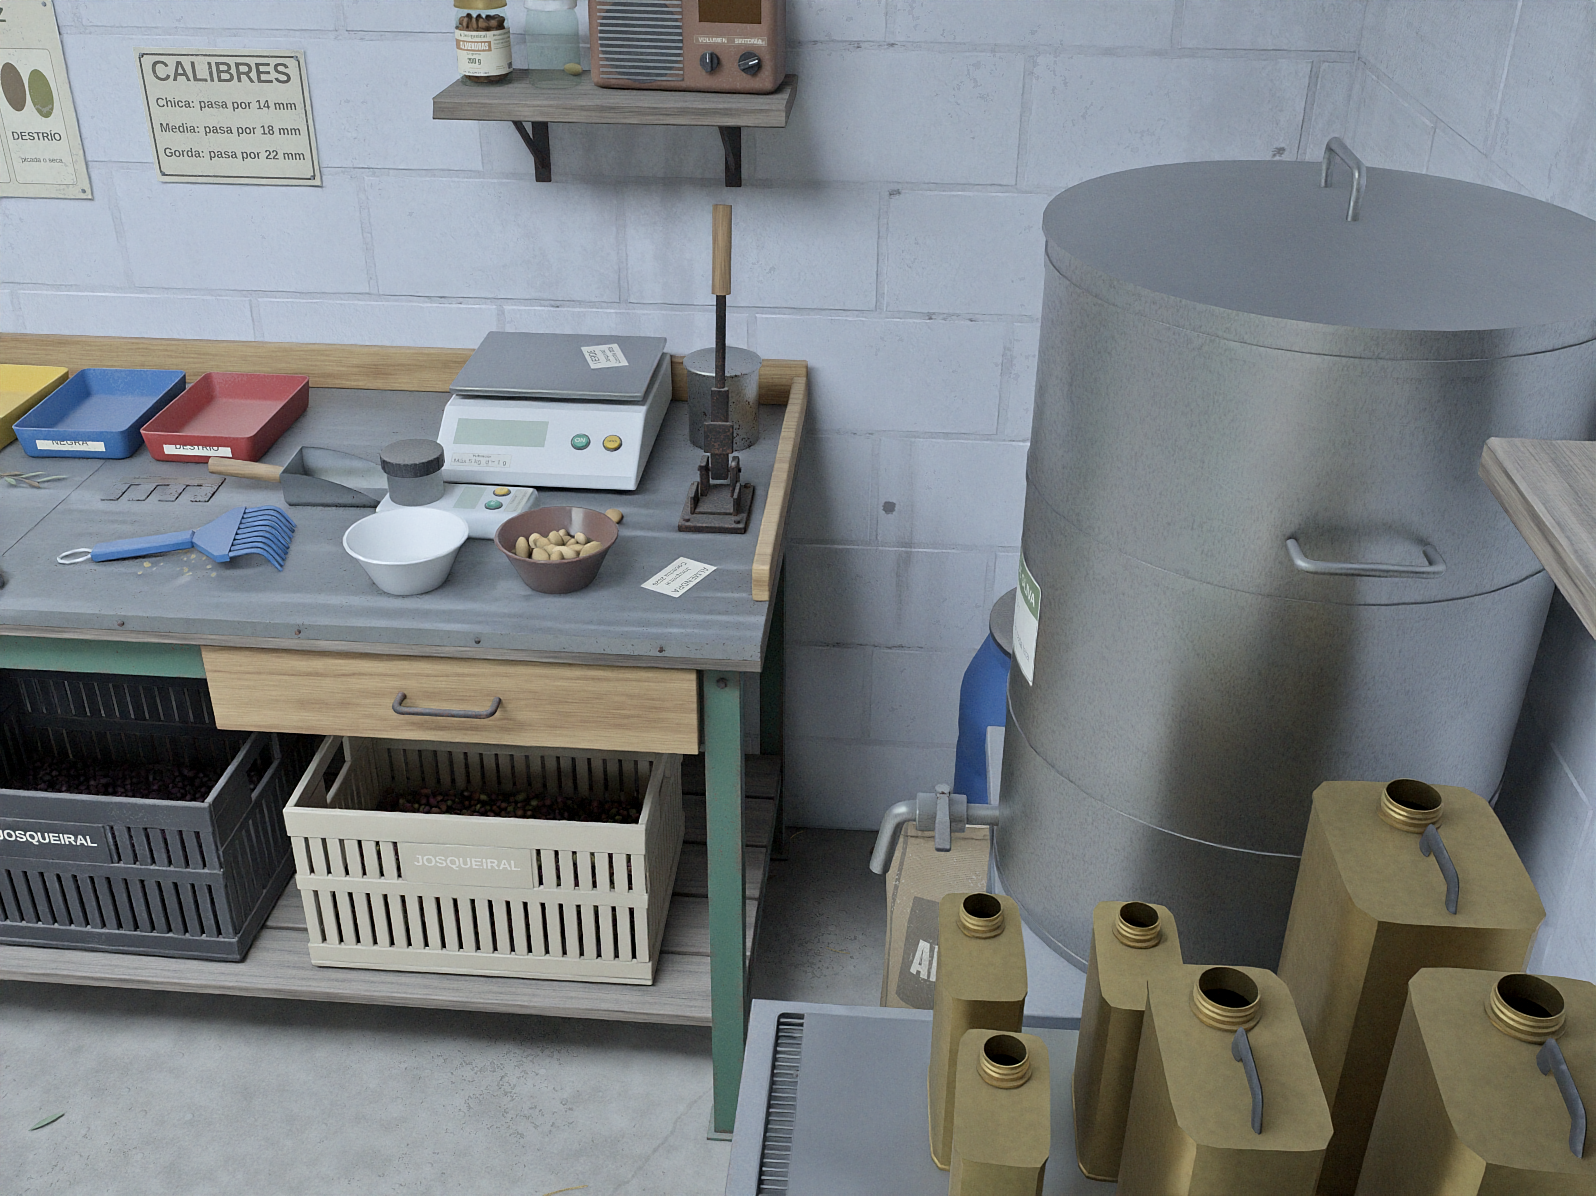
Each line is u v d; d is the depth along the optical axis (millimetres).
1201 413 1161
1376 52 2100
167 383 2476
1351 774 1263
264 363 2525
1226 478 1171
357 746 2419
